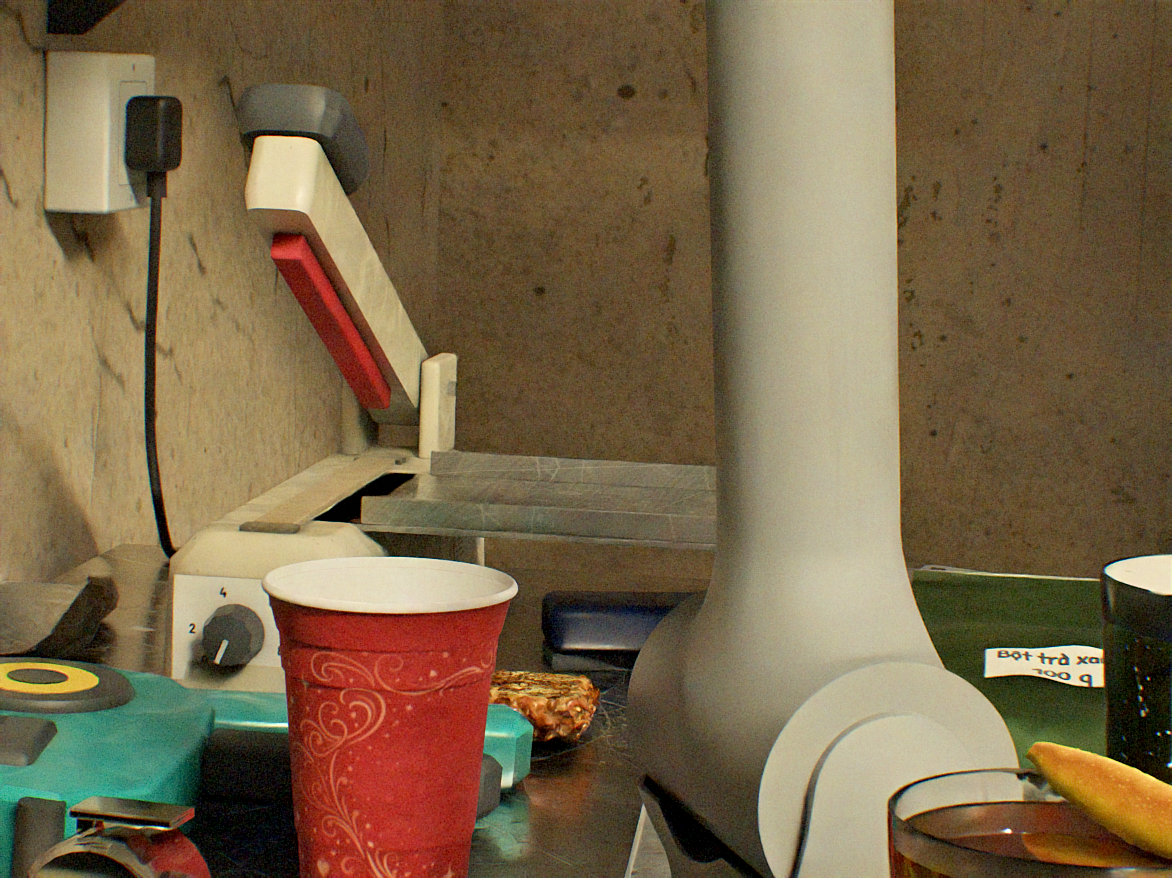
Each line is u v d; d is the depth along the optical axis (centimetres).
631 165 253.1
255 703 102.3
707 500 128.7
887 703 63.5
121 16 157.2
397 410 139.6
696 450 255.5
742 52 64.6
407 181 240.8
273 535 114.9
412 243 244.5
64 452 151.4
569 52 252.7
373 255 126.6
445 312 257.2
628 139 252.9
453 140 255.2
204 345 178.5
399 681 83.3
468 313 256.9
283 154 114.2
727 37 64.9
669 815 73.5
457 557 136.5
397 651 83.0
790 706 63.3
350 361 128.7
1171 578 80.1
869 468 65.9
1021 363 250.3
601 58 252.3
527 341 256.5
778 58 64.2
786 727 62.9
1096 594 126.2
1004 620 123.2
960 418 251.7
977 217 249.3
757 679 65.2
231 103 181.8
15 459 143.4
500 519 117.5
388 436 238.6
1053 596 126.0
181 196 171.4
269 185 113.8
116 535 161.7
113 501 160.8
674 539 116.5
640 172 253.1
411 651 83.1
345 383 139.3
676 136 252.2
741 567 66.6
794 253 64.8
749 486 66.2
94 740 93.4
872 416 65.8
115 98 145.2
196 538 115.4
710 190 66.5
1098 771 51.3
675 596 128.7
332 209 117.6
